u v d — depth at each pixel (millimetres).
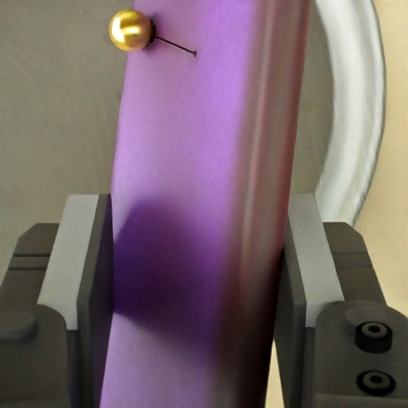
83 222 142
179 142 148
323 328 115
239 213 136
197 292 143
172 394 146
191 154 146
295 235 139
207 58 144
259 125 133
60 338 112
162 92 153
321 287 125
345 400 94
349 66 291
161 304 150
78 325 122
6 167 282
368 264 139
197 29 147
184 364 144
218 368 137
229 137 138
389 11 304
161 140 152
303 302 122
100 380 136
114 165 160
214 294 139
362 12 287
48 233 147
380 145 277
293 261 132
